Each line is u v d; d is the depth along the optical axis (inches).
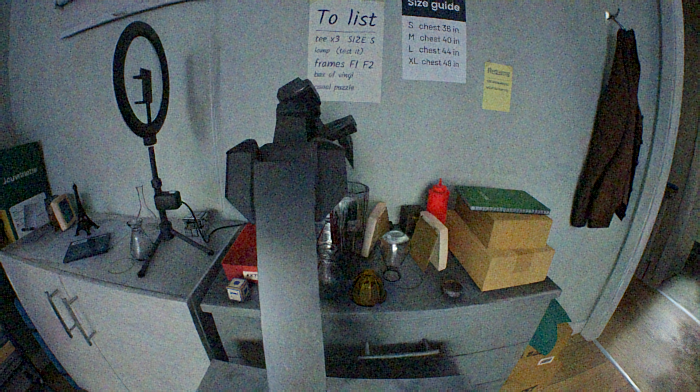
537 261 19.44
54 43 23.42
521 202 21.82
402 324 19.25
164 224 22.15
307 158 8.26
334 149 8.31
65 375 25.10
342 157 8.34
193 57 26.45
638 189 33.33
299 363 6.10
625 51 22.07
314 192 7.15
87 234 25.00
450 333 19.91
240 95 28.19
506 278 19.68
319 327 6.40
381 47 26.88
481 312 19.28
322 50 26.88
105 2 22.20
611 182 26.25
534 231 19.41
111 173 30.49
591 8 24.02
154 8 23.99
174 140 29.50
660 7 21.46
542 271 19.91
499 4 24.95
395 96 28.68
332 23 25.93
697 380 18.38
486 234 20.44
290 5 25.15
